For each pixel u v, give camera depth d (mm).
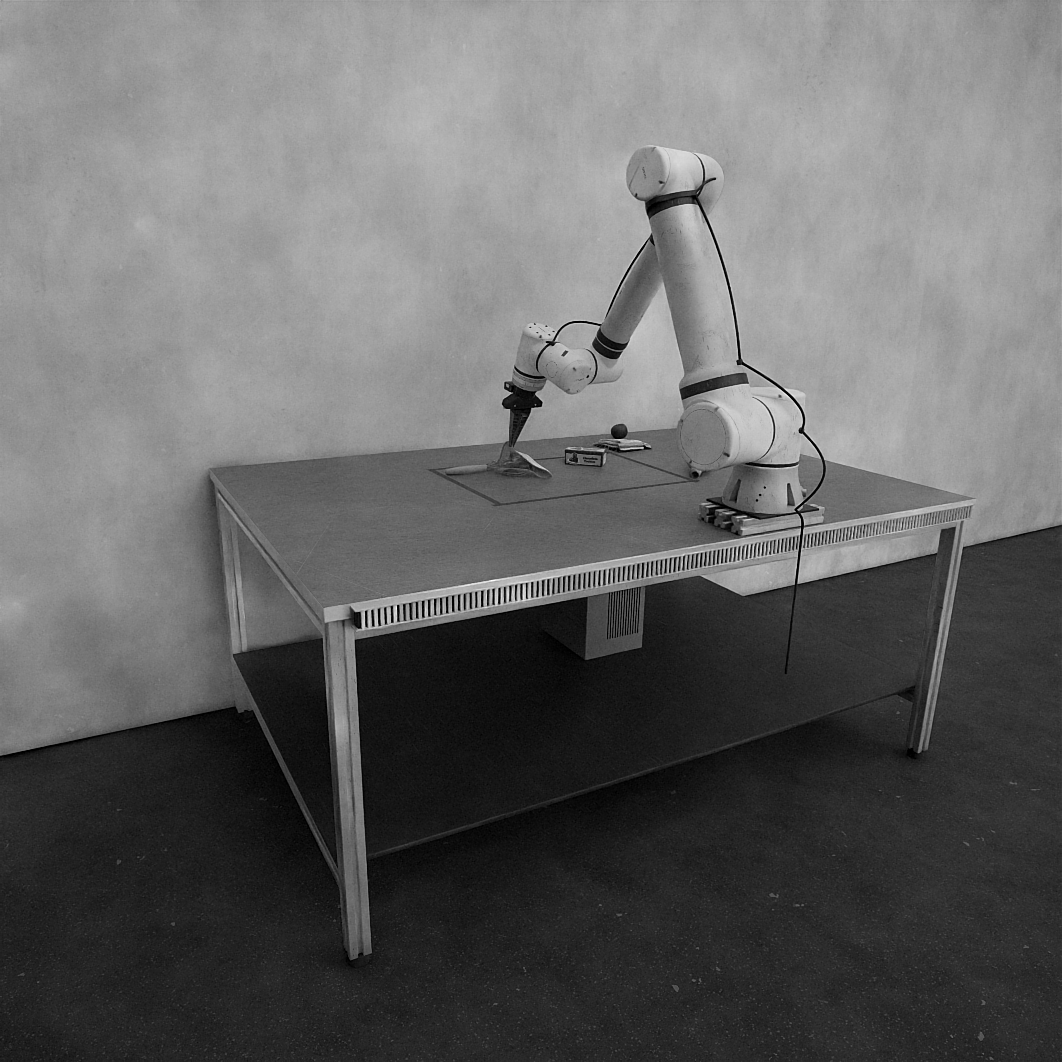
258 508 2228
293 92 2531
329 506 2258
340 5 2530
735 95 3307
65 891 2048
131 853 2194
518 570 1797
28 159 2249
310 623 3008
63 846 2211
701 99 3236
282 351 2718
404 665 2744
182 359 2577
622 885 2121
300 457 2837
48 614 2573
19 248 2293
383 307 2843
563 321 3193
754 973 1849
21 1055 1601
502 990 1797
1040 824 2368
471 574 1768
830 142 3605
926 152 3905
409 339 2916
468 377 3062
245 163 2519
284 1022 1703
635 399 3449
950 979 1830
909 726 2697
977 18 3850
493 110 2849
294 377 2758
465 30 2732
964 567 4533
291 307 2696
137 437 2571
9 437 2400
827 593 4126
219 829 2302
